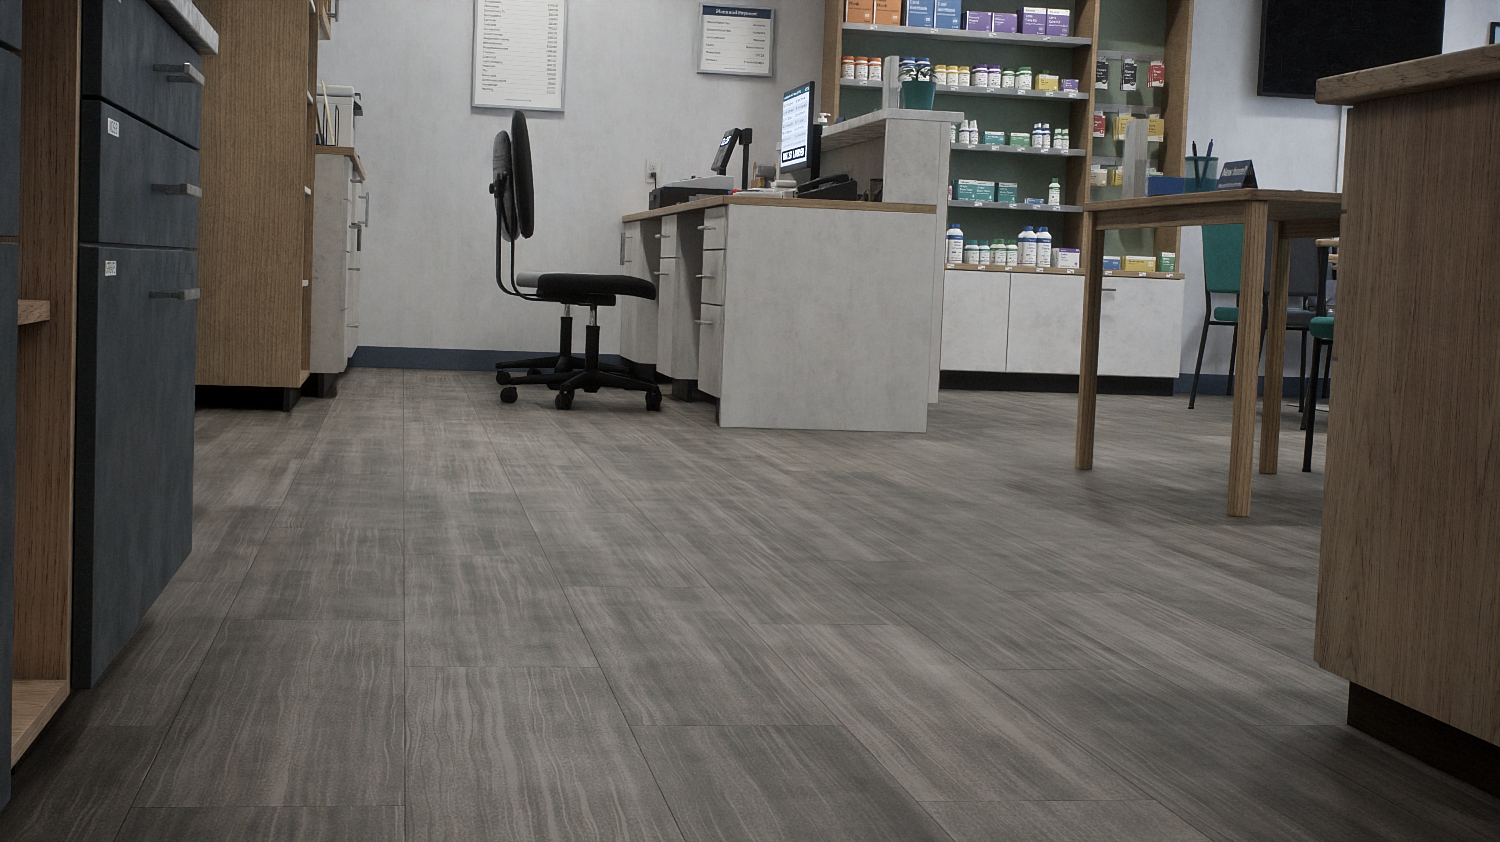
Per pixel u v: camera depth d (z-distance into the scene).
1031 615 2.981
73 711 2.110
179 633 2.567
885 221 6.468
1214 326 9.865
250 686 2.268
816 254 6.436
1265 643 2.823
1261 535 4.100
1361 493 2.245
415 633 2.634
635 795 1.865
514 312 9.245
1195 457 5.995
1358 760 2.127
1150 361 9.419
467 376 8.739
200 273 6.233
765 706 2.274
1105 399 8.992
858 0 9.153
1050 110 9.611
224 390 7.196
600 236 9.289
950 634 2.791
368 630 2.641
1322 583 2.337
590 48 9.213
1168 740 2.185
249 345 6.276
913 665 2.554
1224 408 8.663
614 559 3.383
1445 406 2.070
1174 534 4.057
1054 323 9.320
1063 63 9.604
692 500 4.312
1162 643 2.789
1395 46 9.838
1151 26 9.668
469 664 2.444
